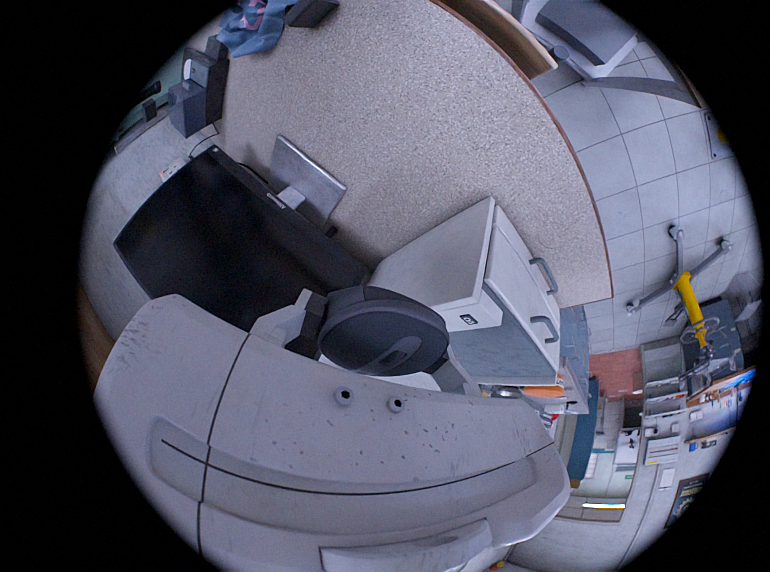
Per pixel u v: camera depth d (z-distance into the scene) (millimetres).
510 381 436
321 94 211
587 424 2049
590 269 334
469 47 120
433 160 288
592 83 268
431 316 85
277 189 420
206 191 225
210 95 134
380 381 69
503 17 58
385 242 498
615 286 1084
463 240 278
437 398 76
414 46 132
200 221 219
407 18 92
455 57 138
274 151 316
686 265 577
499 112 190
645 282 903
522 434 81
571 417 1915
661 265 732
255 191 304
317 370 57
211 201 235
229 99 188
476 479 52
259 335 58
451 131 238
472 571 469
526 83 140
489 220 267
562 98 443
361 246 543
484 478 54
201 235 221
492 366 414
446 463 52
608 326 1443
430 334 87
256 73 149
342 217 468
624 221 724
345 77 183
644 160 419
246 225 288
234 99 192
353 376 64
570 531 636
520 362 348
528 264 324
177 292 180
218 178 242
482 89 169
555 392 444
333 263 404
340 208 443
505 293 233
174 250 179
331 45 129
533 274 332
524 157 231
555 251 343
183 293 189
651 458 571
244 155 345
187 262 199
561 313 545
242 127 266
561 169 219
